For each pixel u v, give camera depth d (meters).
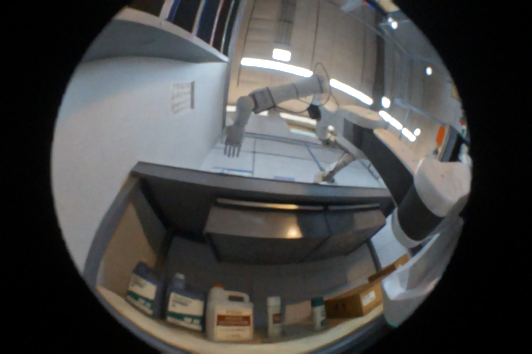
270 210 0.535
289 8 2.890
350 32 3.213
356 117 0.426
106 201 0.279
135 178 0.459
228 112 4.382
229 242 0.471
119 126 0.339
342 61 4.354
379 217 0.538
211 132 1.930
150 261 0.526
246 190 0.508
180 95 0.842
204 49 0.459
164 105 0.677
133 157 0.482
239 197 0.642
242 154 2.104
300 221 0.505
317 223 0.502
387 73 4.086
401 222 0.176
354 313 0.208
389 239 0.970
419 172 0.134
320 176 0.991
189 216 0.766
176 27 0.190
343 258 0.870
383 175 0.304
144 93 0.448
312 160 2.321
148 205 0.629
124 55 0.175
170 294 0.276
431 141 4.487
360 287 0.412
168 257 0.685
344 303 0.307
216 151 2.064
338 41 3.734
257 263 0.679
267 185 0.548
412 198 0.150
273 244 0.480
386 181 0.286
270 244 0.479
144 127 0.535
